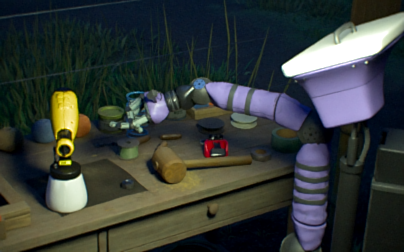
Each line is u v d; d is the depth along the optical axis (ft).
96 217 7.049
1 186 7.122
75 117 7.266
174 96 7.172
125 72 16.966
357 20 10.469
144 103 7.192
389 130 6.863
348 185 6.341
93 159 8.086
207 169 7.979
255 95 6.987
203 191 7.601
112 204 7.269
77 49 19.088
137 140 8.180
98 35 20.637
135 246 7.565
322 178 6.963
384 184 6.612
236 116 9.019
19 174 7.731
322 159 6.899
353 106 5.939
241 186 7.861
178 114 9.028
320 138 6.812
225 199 8.003
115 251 7.450
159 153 7.738
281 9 23.803
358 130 6.277
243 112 7.068
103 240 7.326
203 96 7.148
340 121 6.058
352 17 10.440
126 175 7.789
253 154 8.195
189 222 7.843
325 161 6.927
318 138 6.808
